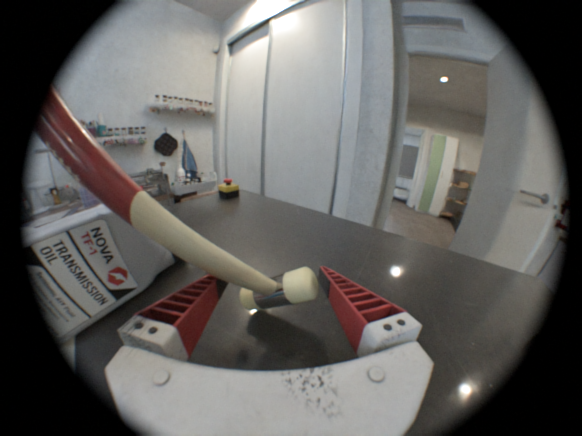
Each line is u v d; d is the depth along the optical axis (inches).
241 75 44.50
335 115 31.46
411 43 26.89
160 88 34.68
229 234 13.40
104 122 23.67
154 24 20.12
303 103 34.69
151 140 39.43
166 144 44.23
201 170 61.31
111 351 2.45
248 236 13.41
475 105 60.48
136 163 37.17
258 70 40.01
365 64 22.91
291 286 4.98
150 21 18.40
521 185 12.79
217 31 39.23
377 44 19.65
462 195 100.33
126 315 4.26
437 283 7.90
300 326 6.01
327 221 17.70
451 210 110.12
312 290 4.88
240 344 4.87
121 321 3.86
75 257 2.69
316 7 21.79
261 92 42.19
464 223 33.85
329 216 19.21
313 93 32.35
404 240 13.95
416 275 8.98
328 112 32.11
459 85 51.26
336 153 34.25
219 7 28.78
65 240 2.33
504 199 17.80
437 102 84.37
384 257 11.29
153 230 2.48
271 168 46.94
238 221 16.11
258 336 5.35
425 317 5.70
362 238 14.25
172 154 48.05
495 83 15.13
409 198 137.69
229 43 40.26
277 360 4.42
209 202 21.30
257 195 26.22
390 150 44.89
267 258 10.76
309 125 35.84
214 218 16.29
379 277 9.13
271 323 6.06
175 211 17.13
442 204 105.60
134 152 35.49
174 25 25.46
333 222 17.53
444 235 76.73
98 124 22.24
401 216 106.73
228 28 37.73
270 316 6.42
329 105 31.37
